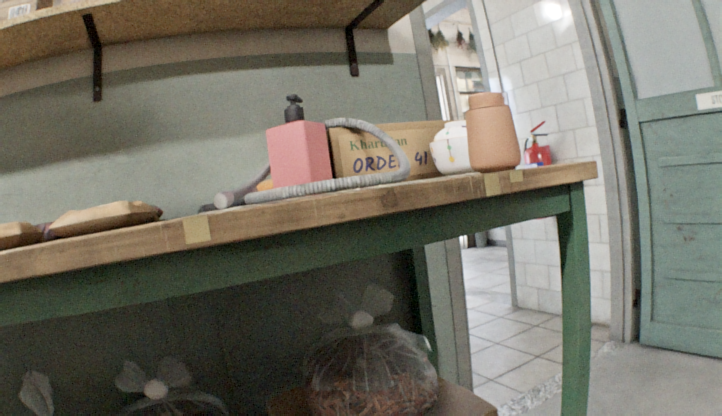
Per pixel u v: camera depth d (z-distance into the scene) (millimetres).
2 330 704
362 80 1115
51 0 701
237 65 970
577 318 650
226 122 964
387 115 1148
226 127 964
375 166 823
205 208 716
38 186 761
